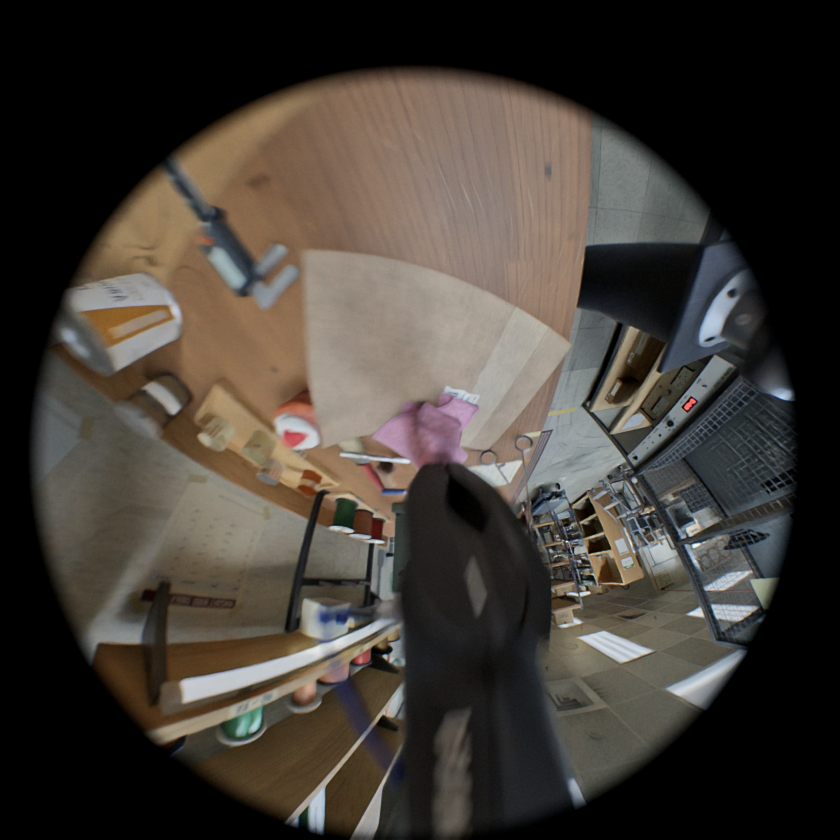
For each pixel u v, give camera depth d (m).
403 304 0.125
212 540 0.234
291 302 0.116
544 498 2.229
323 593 0.486
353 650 0.281
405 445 0.246
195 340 0.116
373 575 0.813
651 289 0.085
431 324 0.140
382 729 0.290
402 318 0.135
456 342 0.153
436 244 0.088
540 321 0.128
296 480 0.403
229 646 0.156
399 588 0.064
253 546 0.322
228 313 0.107
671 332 0.084
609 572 2.172
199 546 0.205
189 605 0.147
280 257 0.083
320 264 0.092
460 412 0.226
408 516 0.083
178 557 0.162
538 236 0.071
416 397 0.210
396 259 0.098
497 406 0.217
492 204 0.060
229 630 0.193
